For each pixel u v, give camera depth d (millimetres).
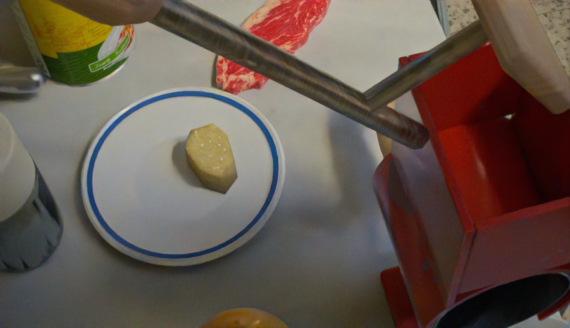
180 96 619
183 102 618
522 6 289
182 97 619
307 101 629
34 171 526
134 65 652
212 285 564
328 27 661
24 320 556
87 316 556
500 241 339
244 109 610
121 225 574
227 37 261
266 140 599
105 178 592
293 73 282
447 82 382
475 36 291
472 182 400
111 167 597
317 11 656
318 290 559
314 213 586
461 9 1672
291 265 568
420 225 398
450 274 362
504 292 446
